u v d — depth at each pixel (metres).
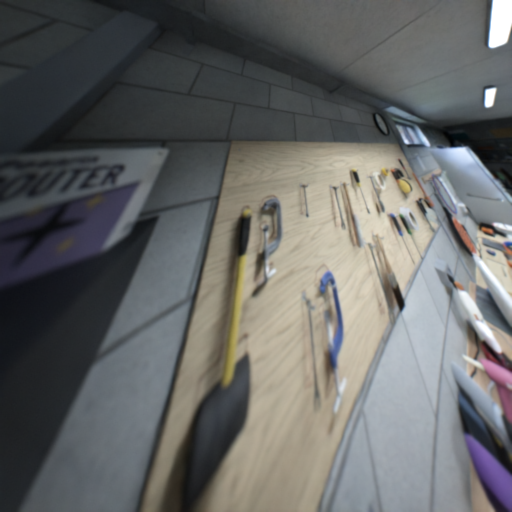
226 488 0.272
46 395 0.159
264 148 0.580
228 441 0.253
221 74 0.651
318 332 0.414
